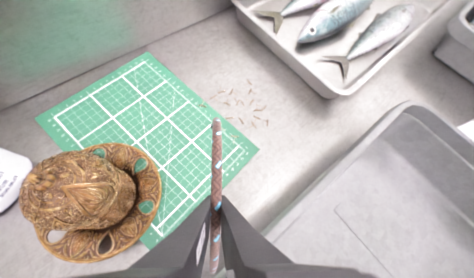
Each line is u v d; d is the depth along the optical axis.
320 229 0.256
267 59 0.362
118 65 0.318
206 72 0.334
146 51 0.336
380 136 0.316
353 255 0.248
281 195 0.268
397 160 0.310
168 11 0.321
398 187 0.292
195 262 0.079
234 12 0.402
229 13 0.399
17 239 0.215
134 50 0.334
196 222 0.088
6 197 0.215
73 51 0.272
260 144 0.294
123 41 0.308
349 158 0.218
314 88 0.342
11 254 0.209
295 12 0.419
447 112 0.365
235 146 0.285
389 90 0.369
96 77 0.305
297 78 0.353
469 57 0.377
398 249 0.258
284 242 0.244
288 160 0.289
